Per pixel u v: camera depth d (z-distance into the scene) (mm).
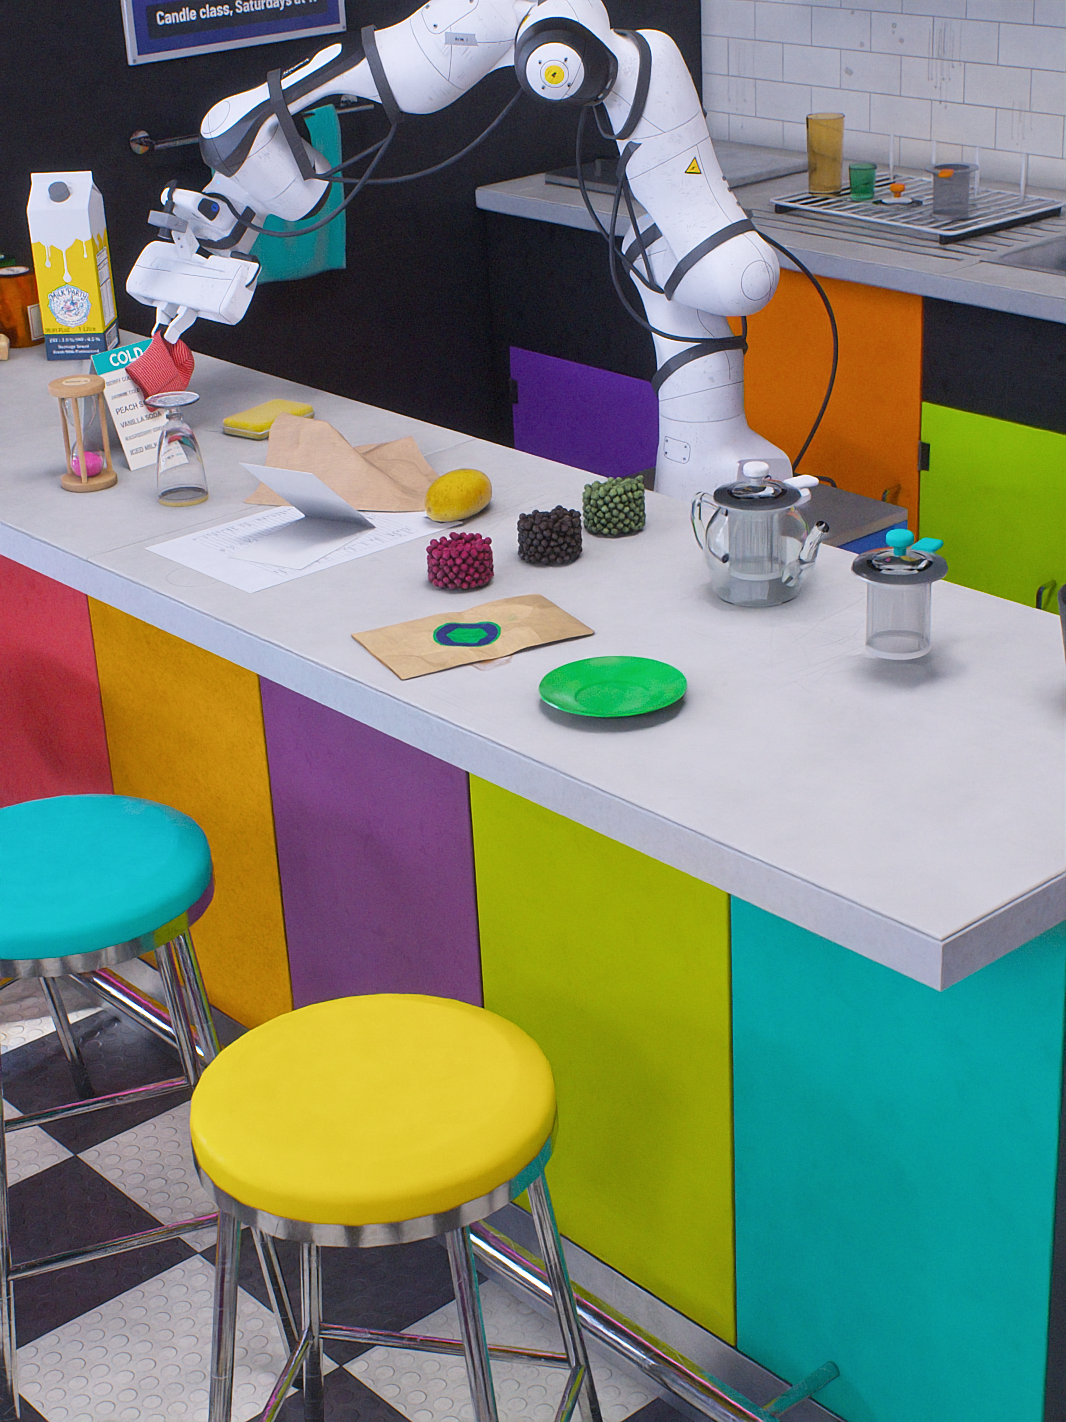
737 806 1949
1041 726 2064
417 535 2606
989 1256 2132
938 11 4198
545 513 2512
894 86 4327
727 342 2903
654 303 2923
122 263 3920
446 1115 2006
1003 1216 2101
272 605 2430
